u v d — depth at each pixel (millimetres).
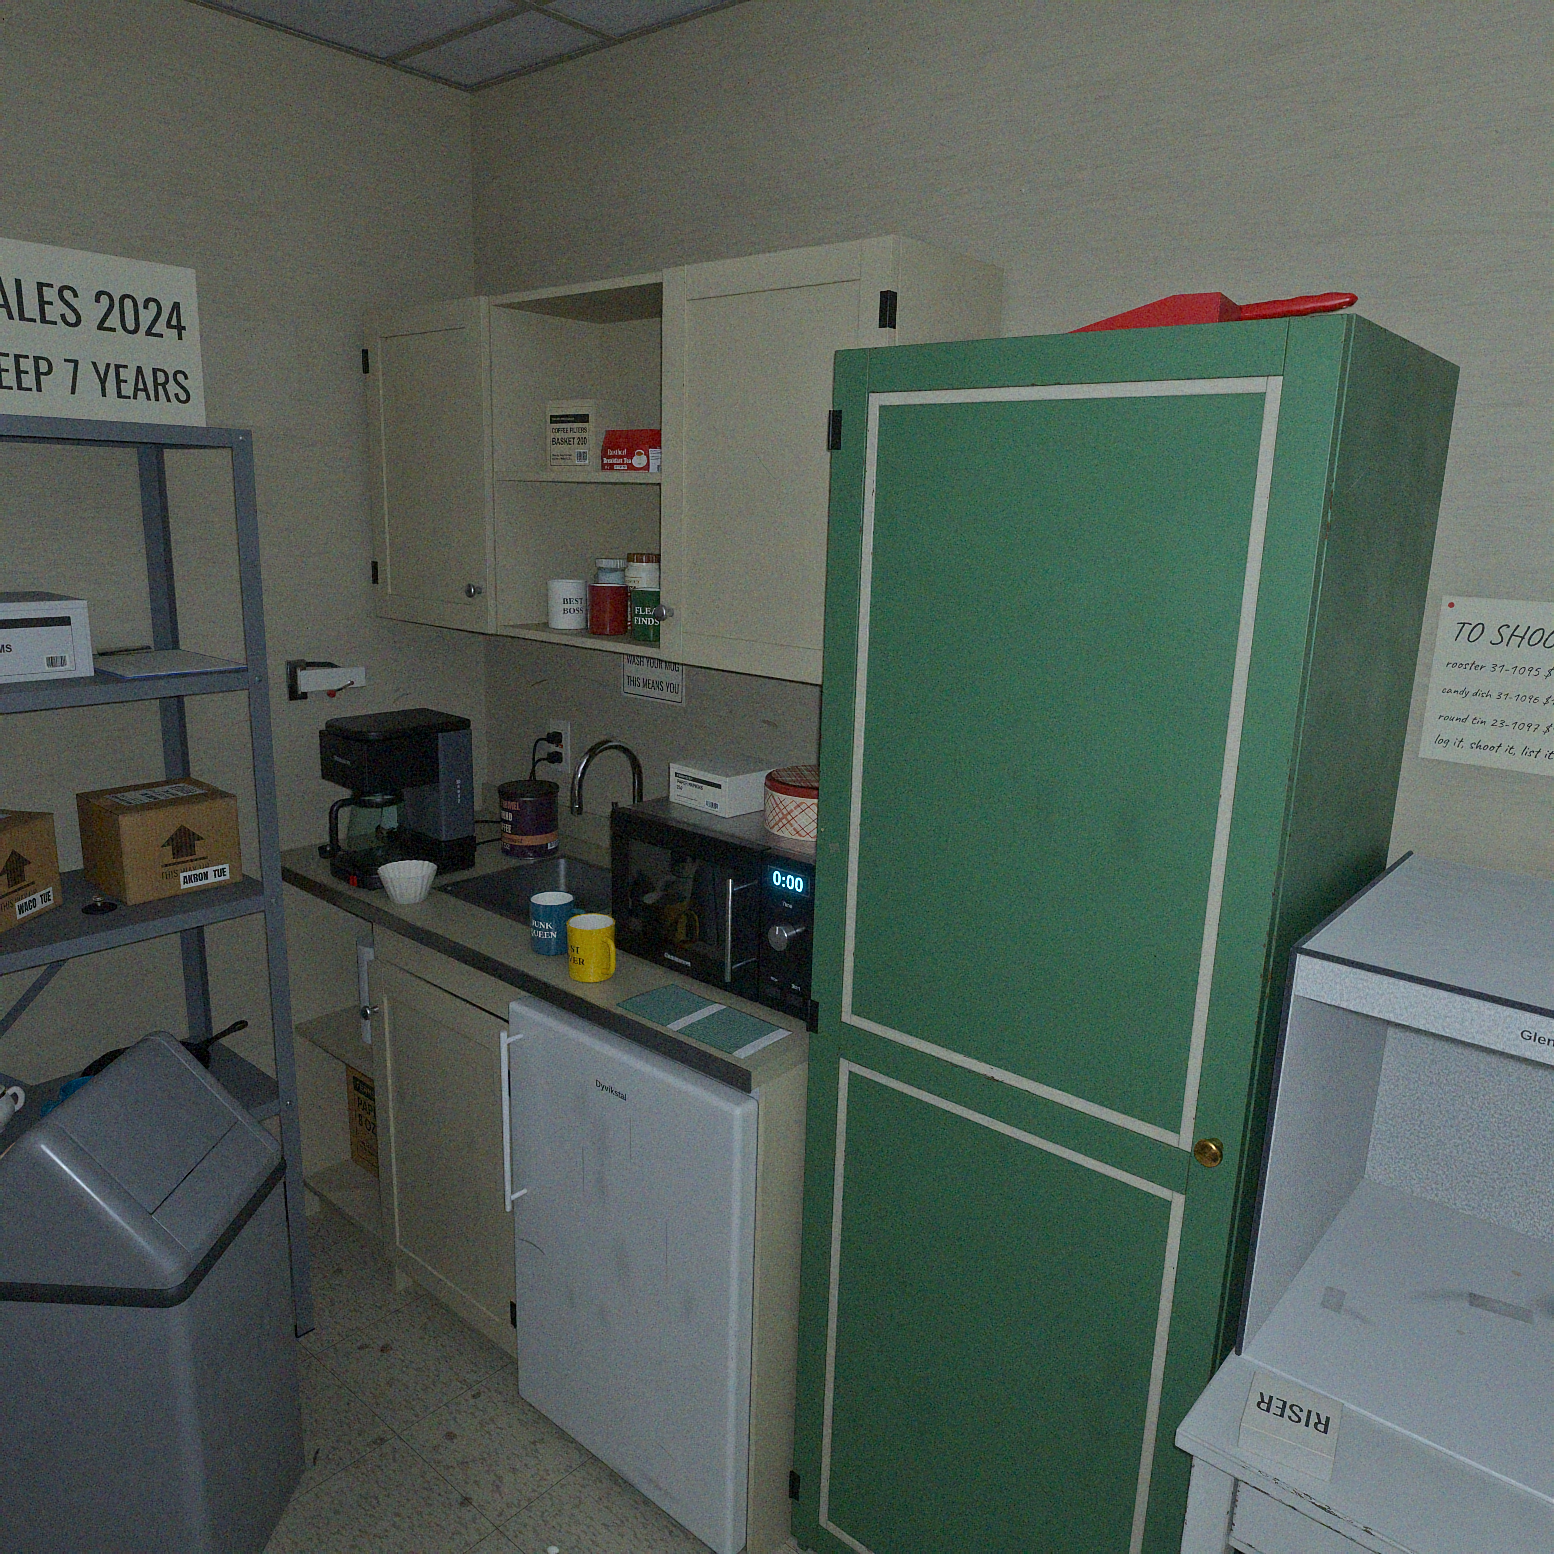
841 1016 1688
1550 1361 1342
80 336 1854
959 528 1445
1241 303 1666
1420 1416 1254
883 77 1981
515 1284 2160
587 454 2289
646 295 2117
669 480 2007
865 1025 1660
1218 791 1284
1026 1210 1534
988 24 1846
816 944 1693
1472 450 1510
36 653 1930
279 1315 1934
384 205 2566
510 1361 2360
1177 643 1289
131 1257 1592
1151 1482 1464
